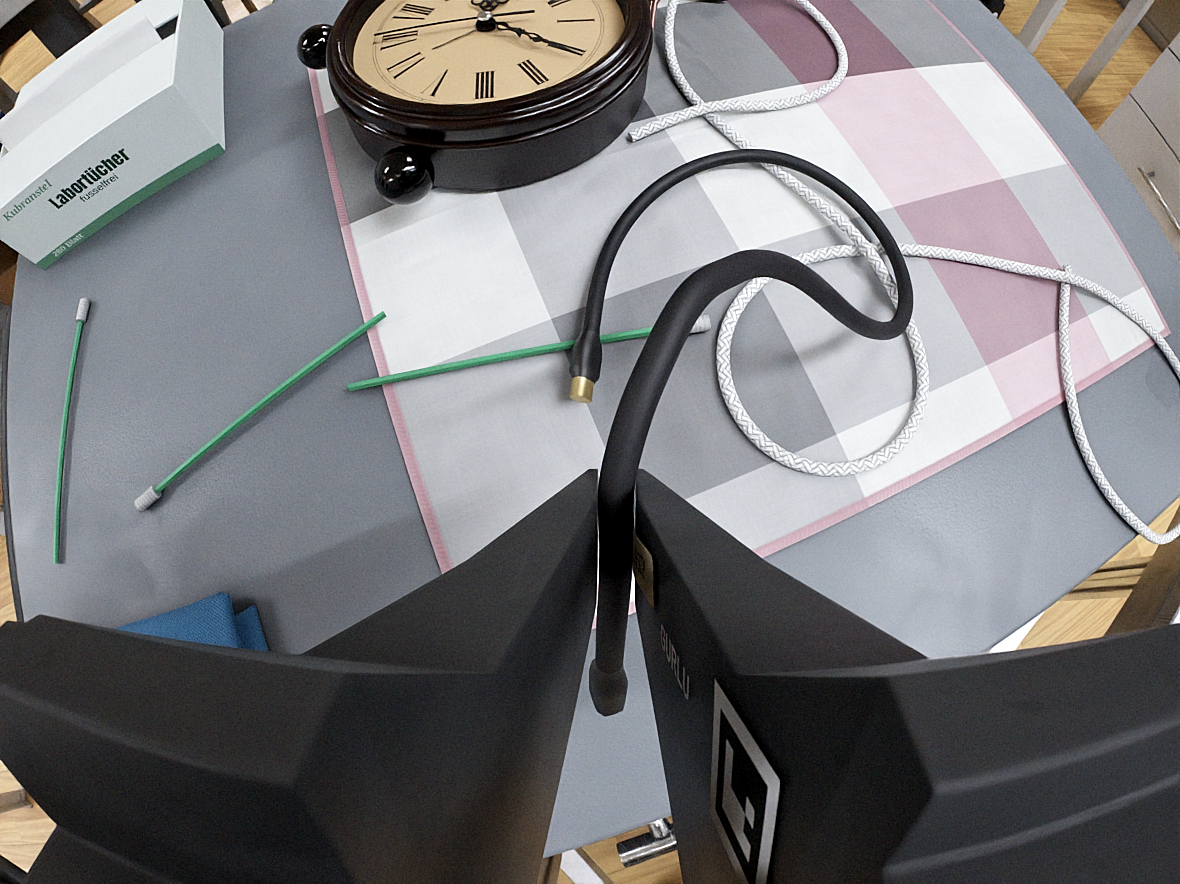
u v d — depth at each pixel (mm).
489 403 193
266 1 1412
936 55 227
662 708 71
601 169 213
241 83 244
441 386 195
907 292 177
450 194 214
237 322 208
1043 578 170
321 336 204
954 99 219
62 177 189
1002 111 217
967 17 237
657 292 199
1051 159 210
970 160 210
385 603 181
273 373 202
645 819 161
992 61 228
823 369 190
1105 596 639
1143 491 173
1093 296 192
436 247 208
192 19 213
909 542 176
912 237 201
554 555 64
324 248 213
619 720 169
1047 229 200
